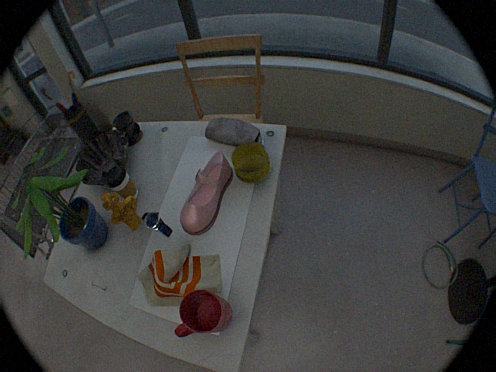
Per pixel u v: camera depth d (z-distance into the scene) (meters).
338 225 1.286
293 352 0.971
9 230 1.629
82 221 0.529
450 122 1.095
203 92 1.490
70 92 1.625
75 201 0.545
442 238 1.106
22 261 1.416
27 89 1.744
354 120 1.398
